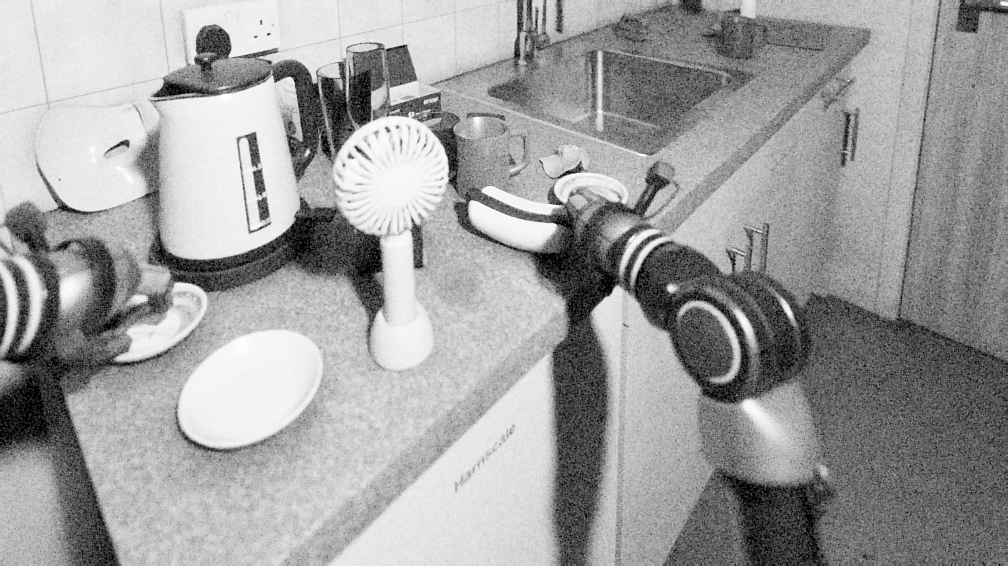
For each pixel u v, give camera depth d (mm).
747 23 1369
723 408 373
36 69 733
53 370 415
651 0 1957
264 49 924
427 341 506
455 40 1285
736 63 1348
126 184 791
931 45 1571
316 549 373
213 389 468
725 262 1046
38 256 363
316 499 388
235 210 605
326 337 532
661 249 452
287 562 357
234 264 609
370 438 431
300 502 386
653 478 906
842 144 1735
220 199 599
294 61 730
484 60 1364
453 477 524
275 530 369
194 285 594
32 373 774
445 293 586
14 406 764
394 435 433
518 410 590
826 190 1639
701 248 950
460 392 469
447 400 462
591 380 701
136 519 378
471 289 591
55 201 765
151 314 554
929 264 1650
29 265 353
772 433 359
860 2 1666
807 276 1583
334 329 541
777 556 352
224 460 417
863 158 1720
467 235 687
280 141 654
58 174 737
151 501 389
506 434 579
